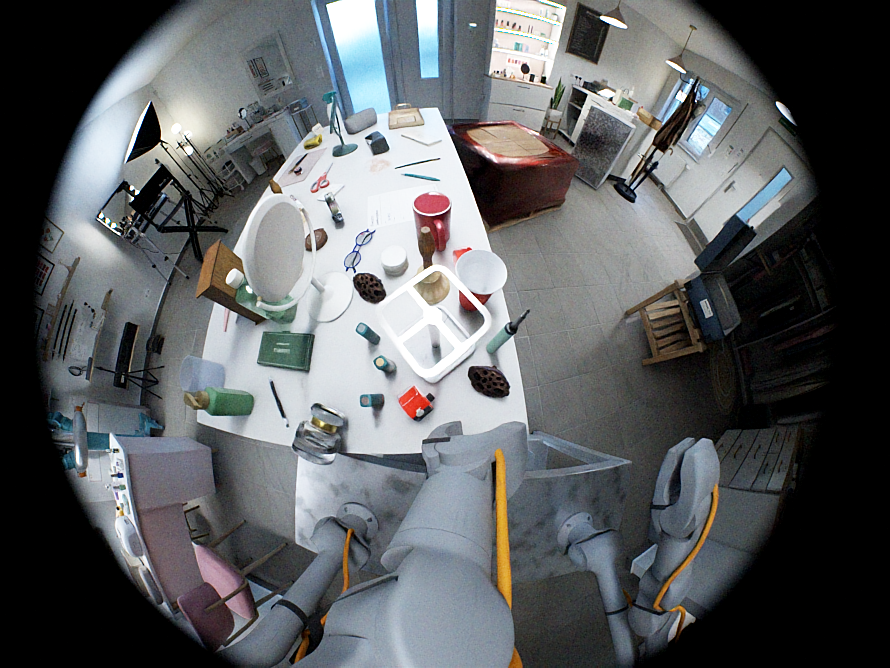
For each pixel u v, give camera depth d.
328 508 0.320
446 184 0.536
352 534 0.247
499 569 0.061
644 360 0.996
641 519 0.577
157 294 1.241
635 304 1.190
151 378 0.963
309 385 0.336
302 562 0.575
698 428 0.739
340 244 0.459
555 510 0.306
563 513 0.300
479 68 1.559
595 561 0.152
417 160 0.598
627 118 1.089
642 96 1.253
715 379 0.855
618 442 0.846
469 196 0.512
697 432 0.729
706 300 0.528
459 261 0.302
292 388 0.333
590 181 1.741
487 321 0.221
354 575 0.580
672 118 0.645
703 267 0.524
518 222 1.464
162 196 0.886
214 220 1.846
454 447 0.167
